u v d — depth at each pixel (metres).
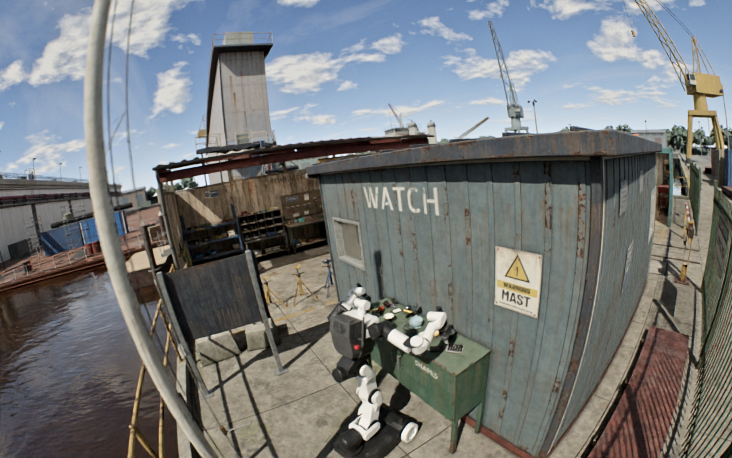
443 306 2.345
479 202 1.829
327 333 4.328
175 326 2.717
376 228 2.982
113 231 0.920
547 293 1.495
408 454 2.064
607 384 2.162
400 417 2.310
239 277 3.136
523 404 1.720
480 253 1.907
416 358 2.137
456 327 2.252
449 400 1.868
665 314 2.771
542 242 1.484
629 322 2.832
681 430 1.129
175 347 3.355
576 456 1.538
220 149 19.557
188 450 1.912
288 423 2.549
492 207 1.739
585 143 1.054
